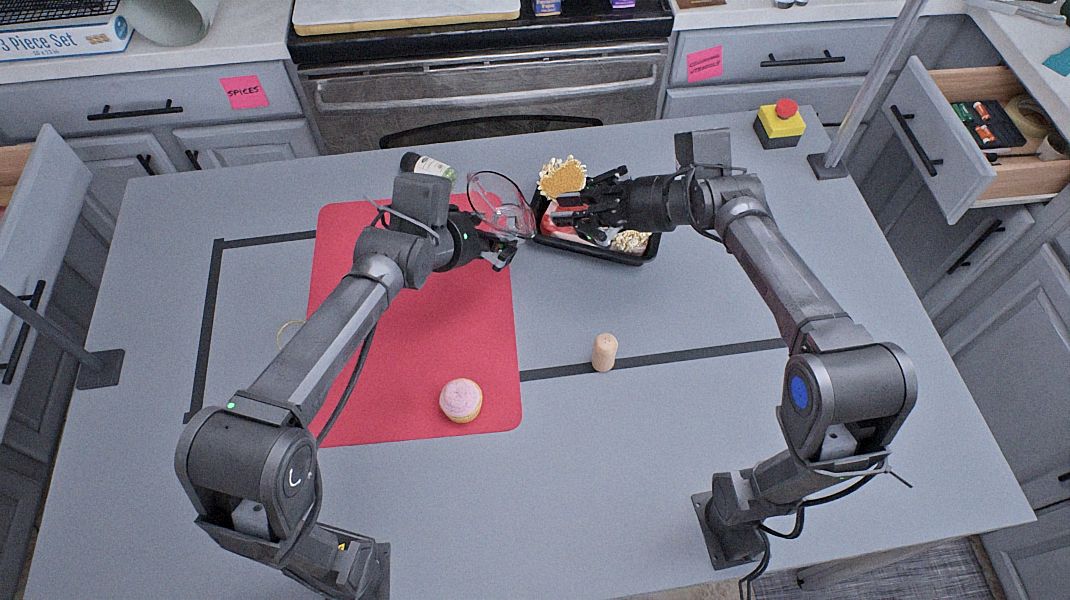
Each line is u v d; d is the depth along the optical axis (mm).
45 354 1564
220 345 988
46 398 1561
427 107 1263
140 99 1272
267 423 474
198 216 1128
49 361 1576
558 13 1237
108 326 1006
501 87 1324
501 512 854
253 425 471
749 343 993
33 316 816
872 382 485
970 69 1270
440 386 950
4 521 1378
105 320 1012
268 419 474
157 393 944
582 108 1399
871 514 852
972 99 1334
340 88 1277
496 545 831
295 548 501
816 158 1192
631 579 809
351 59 1228
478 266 1067
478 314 1017
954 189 1173
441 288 1044
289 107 1337
